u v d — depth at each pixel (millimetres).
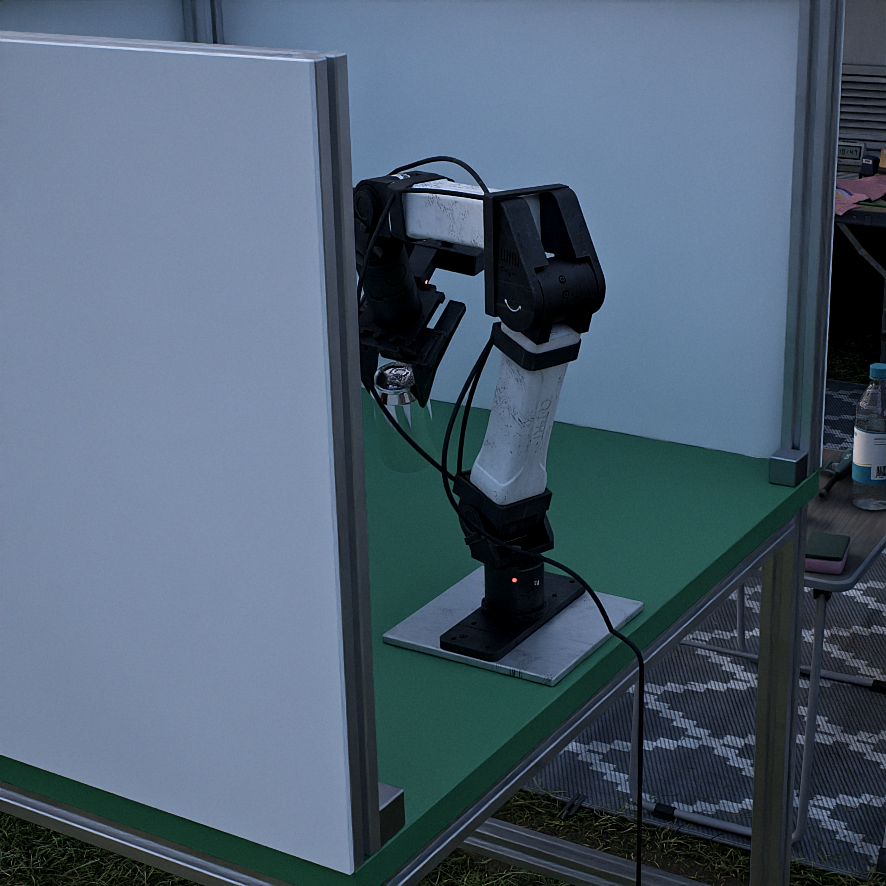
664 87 2248
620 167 2315
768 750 2416
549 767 3320
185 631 1473
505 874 2993
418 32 2414
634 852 3055
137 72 1318
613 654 1835
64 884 3009
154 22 2518
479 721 1694
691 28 2205
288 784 1464
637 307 2365
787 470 2231
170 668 1497
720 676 3642
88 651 1546
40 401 1481
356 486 1371
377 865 1493
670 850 3052
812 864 2995
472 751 1642
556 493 2235
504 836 2711
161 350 1391
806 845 3057
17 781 1665
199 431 1396
